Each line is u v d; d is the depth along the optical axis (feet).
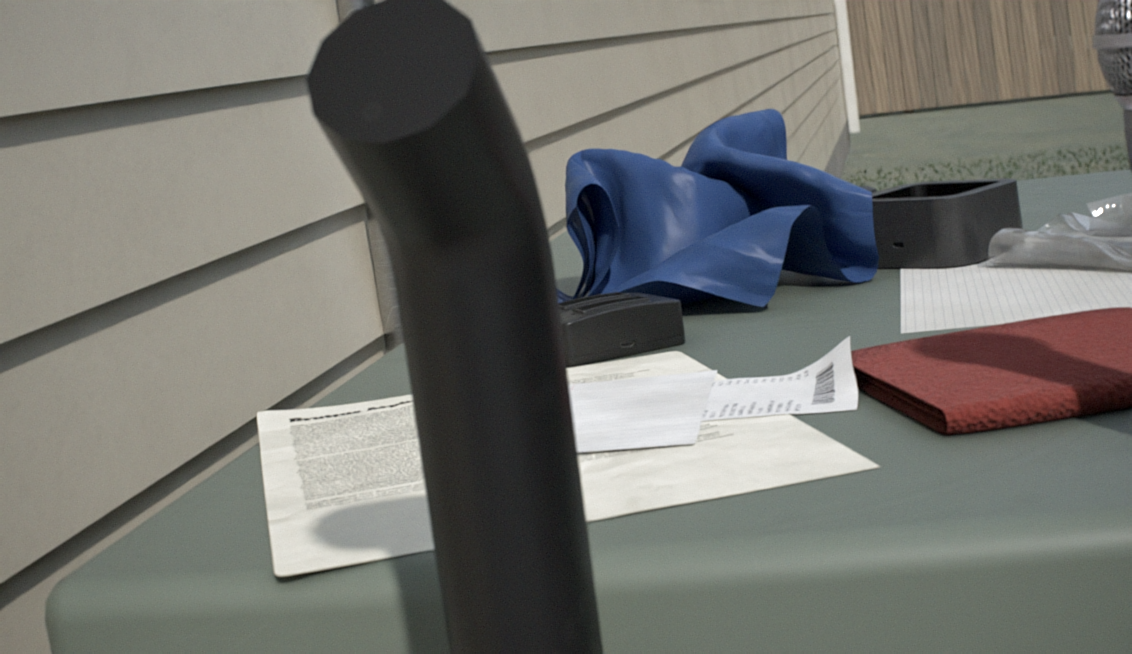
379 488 2.185
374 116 1.300
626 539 1.830
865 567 1.731
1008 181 3.476
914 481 1.900
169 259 3.534
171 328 3.565
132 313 3.403
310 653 1.864
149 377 3.426
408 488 2.165
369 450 2.411
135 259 3.381
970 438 2.051
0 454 2.829
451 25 1.325
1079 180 4.582
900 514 1.784
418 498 2.108
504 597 1.484
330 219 4.632
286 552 1.939
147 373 3.421
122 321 3.355
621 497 1.990
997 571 1.702
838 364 2.450
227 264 3.909
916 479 1.907
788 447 2.121
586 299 2.999
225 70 3.913
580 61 8.348
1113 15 1.790
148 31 3.538
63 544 3.042
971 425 2.057
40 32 3.076
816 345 2.759
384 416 2.625
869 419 2.217
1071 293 2.913
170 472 3.516
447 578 1.515
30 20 3.046
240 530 2.069
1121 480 1.789
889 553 1.727
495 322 1.446
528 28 7.169
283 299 4.203
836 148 34.665
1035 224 3.831
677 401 2.452
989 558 1.705
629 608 1.783
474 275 1.437
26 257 2.964
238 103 4.048
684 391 2.513
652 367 2.746
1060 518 1.708
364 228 4.893
